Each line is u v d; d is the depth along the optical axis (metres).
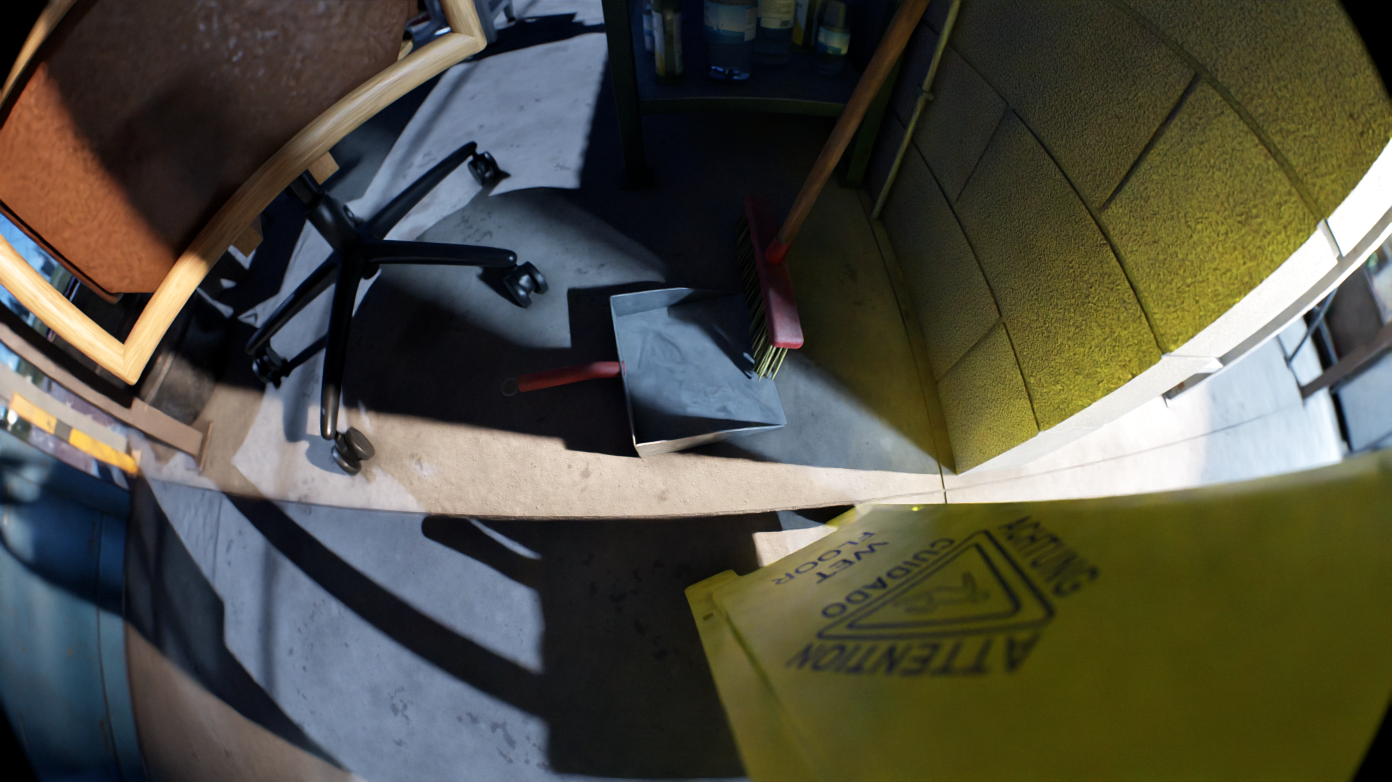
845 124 0.403
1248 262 0.120
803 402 0.646
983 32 0.354
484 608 0.528
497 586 0.541
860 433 0.627
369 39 0.266
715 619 0.362
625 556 0.562
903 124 0.640
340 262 0.598
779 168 0.858
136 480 0.551
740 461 0.612
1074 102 0.262
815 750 0.125
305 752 0.388
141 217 0.149
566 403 0.647
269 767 0.351
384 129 1.035
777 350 0.650
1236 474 0.552
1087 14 0.188
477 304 0.723
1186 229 0.177
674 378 0.661
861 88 0.360
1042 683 0.092
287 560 0.530
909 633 0.178
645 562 0.559
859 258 0.758
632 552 0.564
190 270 0.222
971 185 0.488
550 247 0.770
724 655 0.272
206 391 0.639
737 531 0.574
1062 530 0.177
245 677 0.422
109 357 0.153
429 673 0.483
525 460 0.613
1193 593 0.069
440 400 0.650
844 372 0.666
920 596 0.210
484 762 0.435
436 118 1.020
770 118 0.942
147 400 0.465
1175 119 0.150
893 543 0.325
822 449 0.618
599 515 0.583
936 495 0.587
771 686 0.192
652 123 0.931
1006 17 0.301
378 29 0.265
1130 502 0.158
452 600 0.529
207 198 0.217
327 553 0.542
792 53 0.748
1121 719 0.056
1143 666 0.065
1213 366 0.457
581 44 1.174
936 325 0.642
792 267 0.746
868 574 0.287
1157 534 0.110
